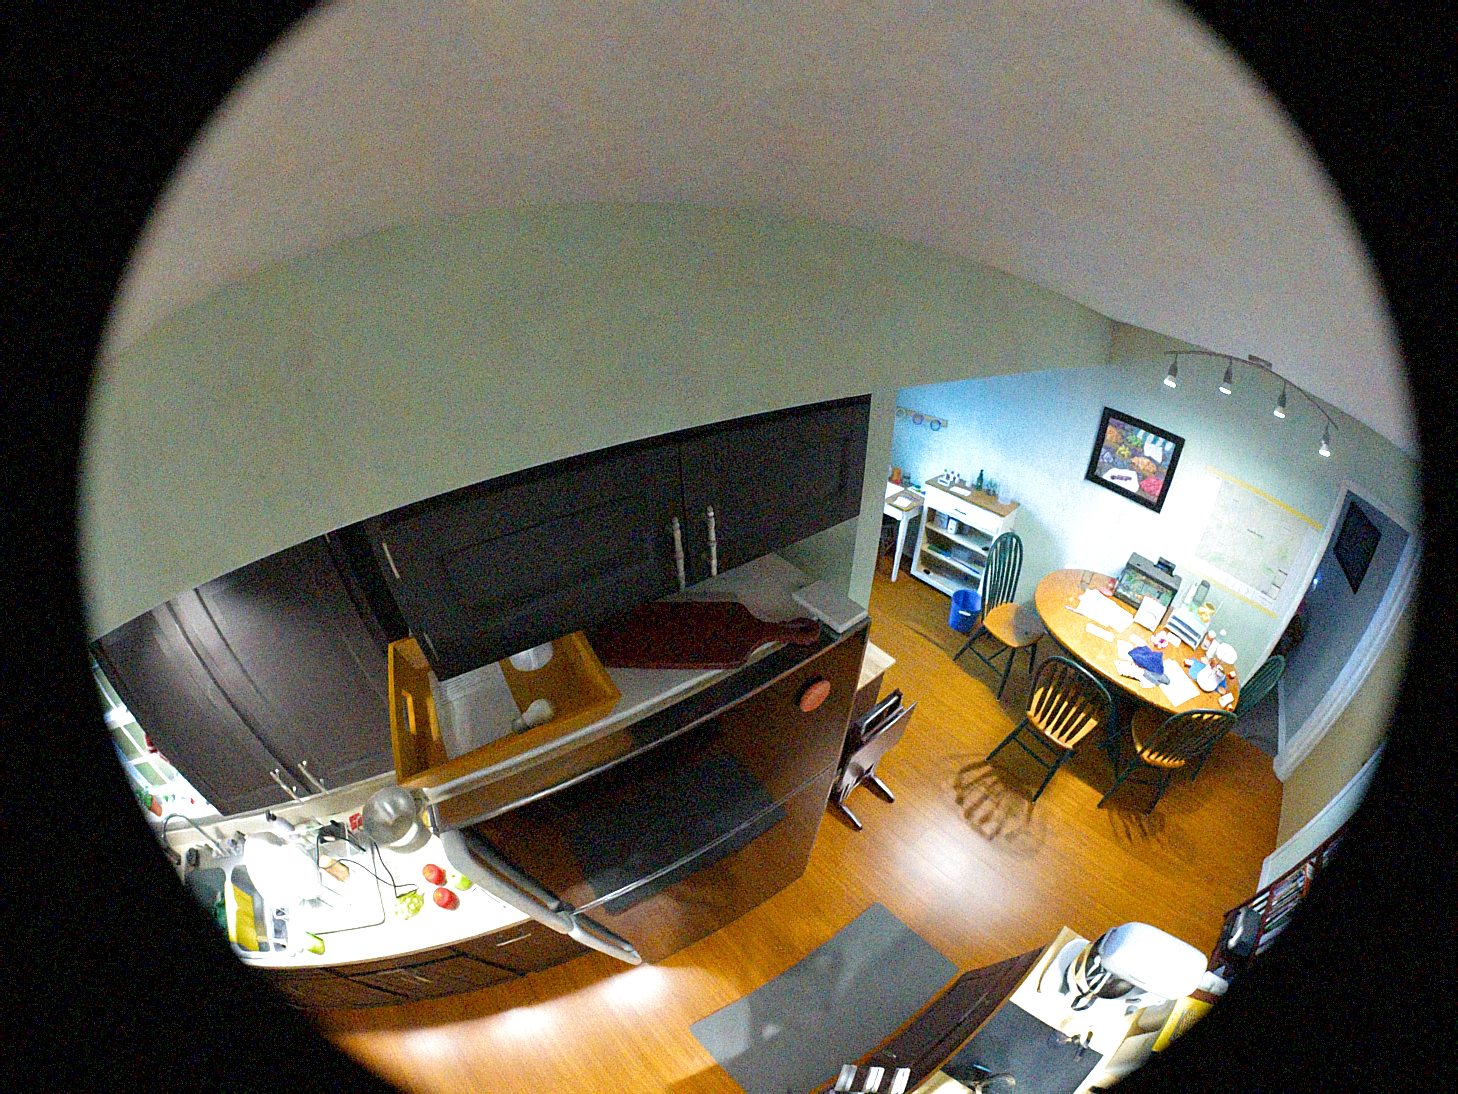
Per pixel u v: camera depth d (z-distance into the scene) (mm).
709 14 95
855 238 652
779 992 1114
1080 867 1388
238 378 229
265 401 263
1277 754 1311
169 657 304
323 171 120
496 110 145
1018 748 2181
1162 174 138
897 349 821
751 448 725
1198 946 589
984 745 2248
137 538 150
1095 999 349
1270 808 1008
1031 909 1275
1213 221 158
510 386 448
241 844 529
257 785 479
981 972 878
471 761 456
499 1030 742
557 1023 866
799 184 387
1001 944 1156
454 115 134
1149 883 1117
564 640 727
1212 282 317
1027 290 1102
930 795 2006
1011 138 182
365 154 129
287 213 140
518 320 423
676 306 531
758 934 1393
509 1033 745
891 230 636
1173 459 1933
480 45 82
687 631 765
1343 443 826
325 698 608
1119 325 2006
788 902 1539
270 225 139
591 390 511
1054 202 289
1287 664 1802
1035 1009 466
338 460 345
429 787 444
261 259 183
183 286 110
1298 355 412
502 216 359
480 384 425
